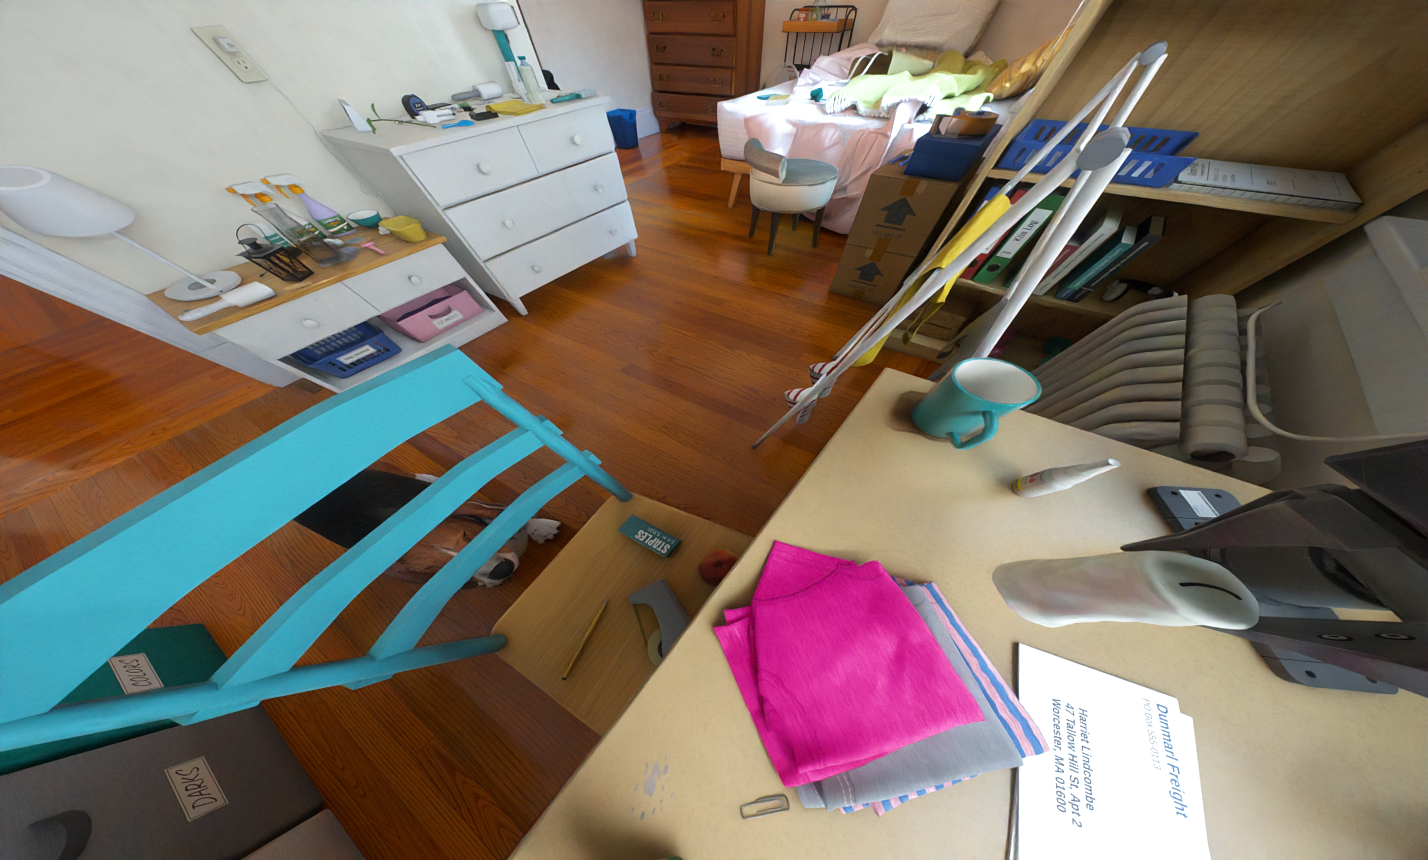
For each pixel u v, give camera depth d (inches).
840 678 9.98
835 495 14.44
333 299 45.33
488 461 15.41
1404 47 24.72
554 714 31.02
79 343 66.67
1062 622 9.17
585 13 103.04
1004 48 93.62
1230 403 21.31
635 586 22.23
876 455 15.56
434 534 24.75
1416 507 3.19
